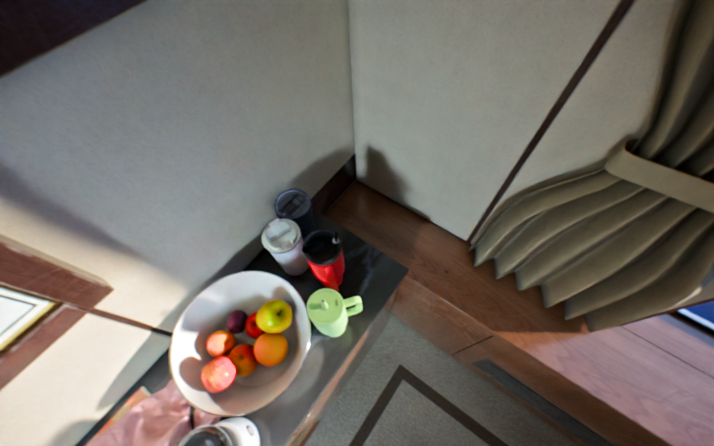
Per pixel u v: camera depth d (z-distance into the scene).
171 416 0.676
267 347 0.655
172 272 0.622
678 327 0.866
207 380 0.602
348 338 0.746
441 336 1.274
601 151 0.543
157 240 0.550
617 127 0.501
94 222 0.443
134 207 0.481
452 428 1.363
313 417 0.930
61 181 0.384
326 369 0.715
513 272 0.962
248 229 0.756
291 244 0.683
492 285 0.945
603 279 0.752
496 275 0.943
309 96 0.682
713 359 0.824
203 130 0.509
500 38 0.508
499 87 0.569
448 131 0.717
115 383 0.656
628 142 0.487
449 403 1.409
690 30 0.358
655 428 0.757
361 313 0.774
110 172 0.425
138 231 0.509
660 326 0.869
